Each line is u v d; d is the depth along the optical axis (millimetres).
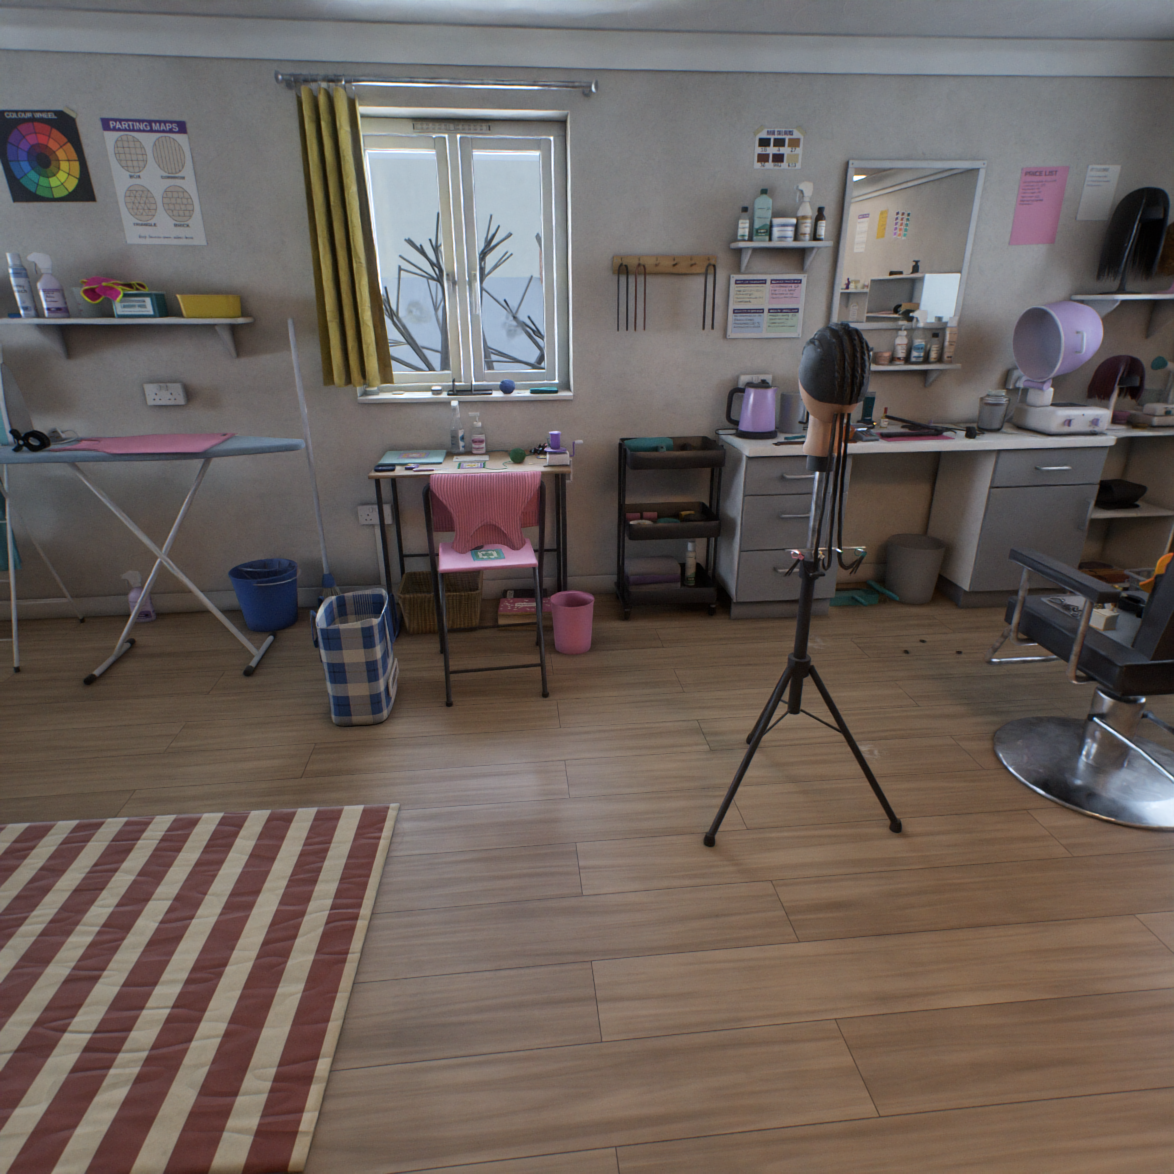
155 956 1645
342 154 2722
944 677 2828
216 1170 1241
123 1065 1415
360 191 2892
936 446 3068
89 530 3290
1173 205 3267
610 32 2742
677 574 3408
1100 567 3713
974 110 3046
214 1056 1428
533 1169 1245
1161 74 3065
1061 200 3208
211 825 2042
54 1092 1369
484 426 3301
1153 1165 1254
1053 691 2726
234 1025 1487
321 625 2483
